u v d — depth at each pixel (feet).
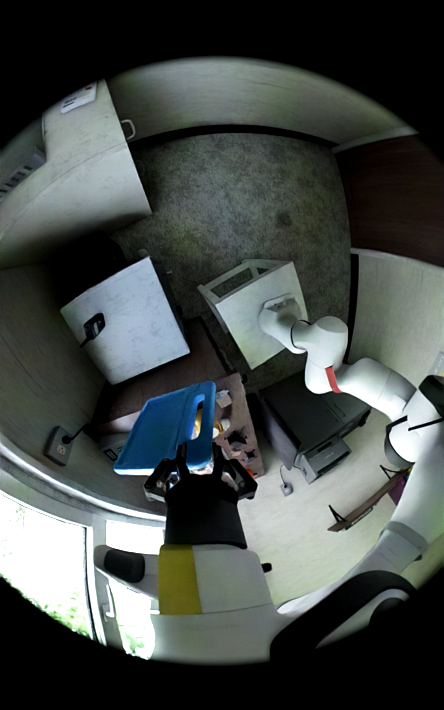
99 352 1.902
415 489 0.269
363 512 2.107
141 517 1.972
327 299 4.501
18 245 0.756
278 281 2.079
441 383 0.442
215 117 1.041
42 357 1.495
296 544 2.615
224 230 2.940
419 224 1.270
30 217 0.580
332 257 3.754
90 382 2.407
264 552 2.691
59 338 1.910
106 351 1.926
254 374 5.320
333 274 4.066
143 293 1.708
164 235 2.725
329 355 1.282
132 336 1.933
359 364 1.125
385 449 0.766
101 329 1.619
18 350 1.113
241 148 1.844
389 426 0.817
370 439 4.030
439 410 0.418
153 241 2.732
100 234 1.728
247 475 0.598
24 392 1.087
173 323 1.996
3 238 0.483
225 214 2.745
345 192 2.548
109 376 2.120
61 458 1.167
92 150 0.432
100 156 0.499
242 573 0.179
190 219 2.665
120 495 1.832
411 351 2.904
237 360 4.845
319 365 1.395
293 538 2.785
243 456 3.191
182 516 0.343
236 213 2.770
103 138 0.391
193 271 3.286
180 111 0.771
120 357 2.027
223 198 2.533
